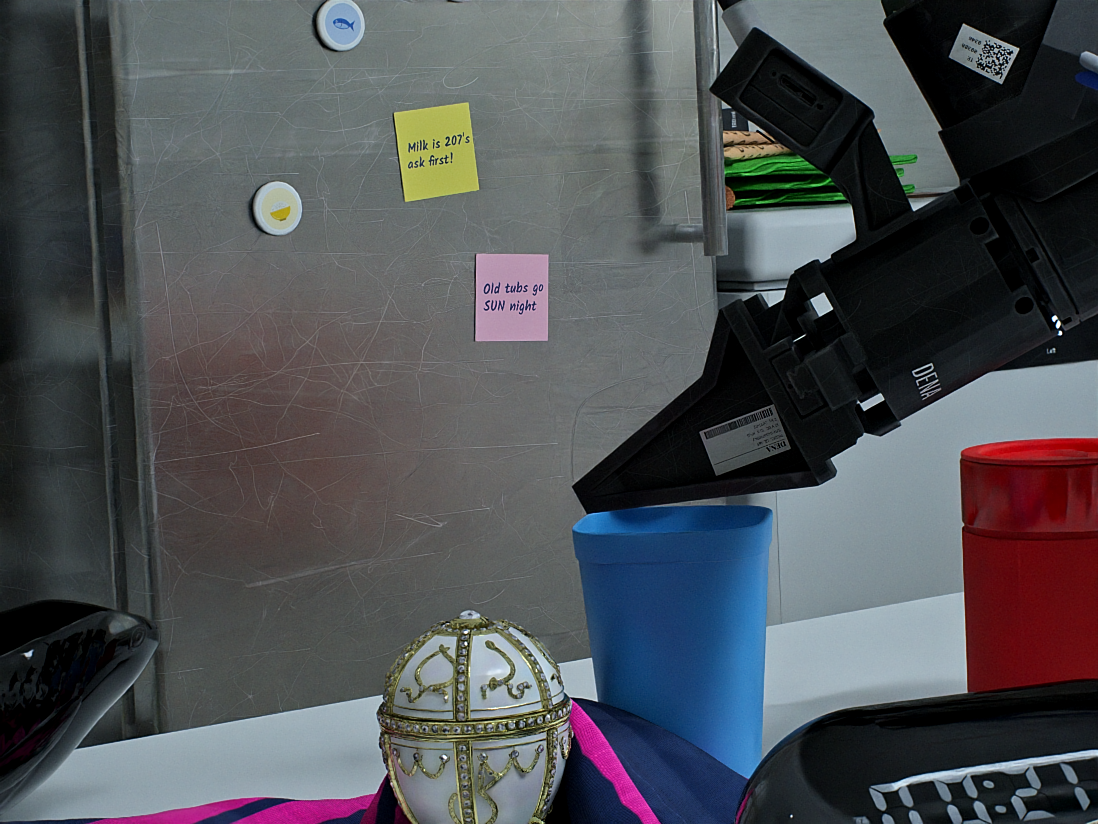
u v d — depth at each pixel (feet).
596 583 2.872
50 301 7.501
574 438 7.914
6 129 7.639
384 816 2.588
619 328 7.987
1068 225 2.729
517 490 7.809
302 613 7.423
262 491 7.334
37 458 7.675
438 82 7.587
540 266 7.809
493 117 7.698
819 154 2.777
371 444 7.522
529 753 2.496
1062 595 3.164
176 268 7.153
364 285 7.484
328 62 7.384
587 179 7.894
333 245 7.421
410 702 2.499
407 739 2.499
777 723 3.411
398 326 7.553
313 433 7.415
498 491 7.771
